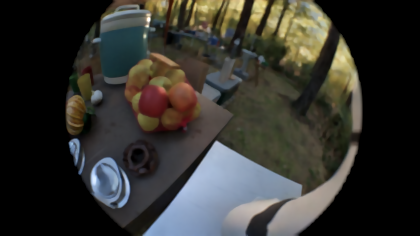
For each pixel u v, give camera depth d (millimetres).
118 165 181
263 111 2217
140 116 240
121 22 208
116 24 200
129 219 98
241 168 286
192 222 151
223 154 308
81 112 149
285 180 276
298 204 74
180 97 248
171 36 3859
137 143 225
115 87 361
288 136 1847
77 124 130
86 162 125
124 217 94
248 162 307
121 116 281
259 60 2708
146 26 329
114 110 285
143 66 276
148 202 153
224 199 210
